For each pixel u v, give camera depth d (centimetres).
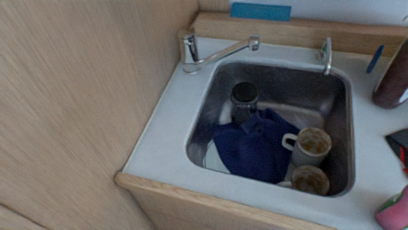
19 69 31.4
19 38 30.7
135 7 53.0
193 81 74.8
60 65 37.4
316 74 75.1
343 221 48.2
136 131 62.6
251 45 60.2
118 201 60.4
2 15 28.5
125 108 56.1
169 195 52.7
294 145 76.9
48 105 36.6
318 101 81.6
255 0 82.9
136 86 58.9
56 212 41.7
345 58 74.4
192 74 76.2
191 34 67.1
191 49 70.0
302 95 81.9
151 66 64.1
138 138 64.2
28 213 36.4
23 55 31.6
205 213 59.4
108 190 55.5
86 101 44.0
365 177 52.8
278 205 51.2
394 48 70.7
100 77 46.4
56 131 38.8
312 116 84.0
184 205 59.5
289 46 79.6
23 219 34.8
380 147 56.5
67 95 39.7
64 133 40.5
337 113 71.9
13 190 33.5
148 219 80.2
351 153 57.7
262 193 52.9
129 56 54.0
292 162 75.0
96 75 45.2
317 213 49.5
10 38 29.7
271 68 78.3
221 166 75.9
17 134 32.7
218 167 75.8
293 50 78.7
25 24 31.1
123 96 54.5
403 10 72.7
